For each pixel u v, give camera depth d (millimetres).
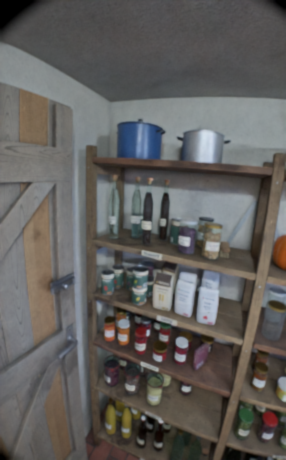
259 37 567
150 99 1229
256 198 1120
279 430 1090
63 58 790
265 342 903
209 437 1079
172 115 1201
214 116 1120
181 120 1188
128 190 1390
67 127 846
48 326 937
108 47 716
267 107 1016
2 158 623
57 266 927
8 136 652
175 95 1138
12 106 643
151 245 1102
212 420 1171
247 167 786
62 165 856
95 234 1142
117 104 1309
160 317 1048
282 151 1030
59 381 1041
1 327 720
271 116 1018
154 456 1337
